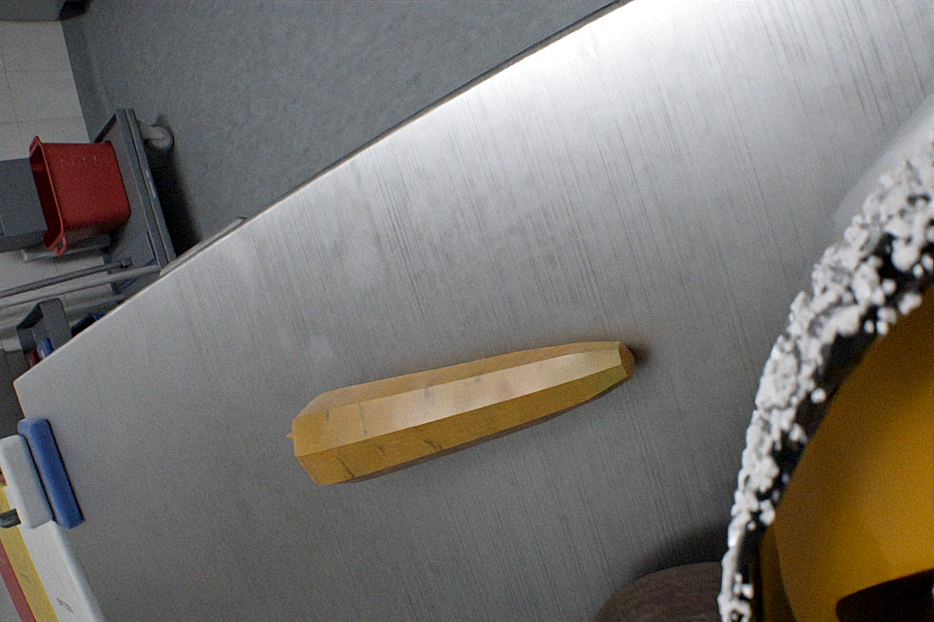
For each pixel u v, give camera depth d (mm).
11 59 2010
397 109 1368
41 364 507
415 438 180
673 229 144
